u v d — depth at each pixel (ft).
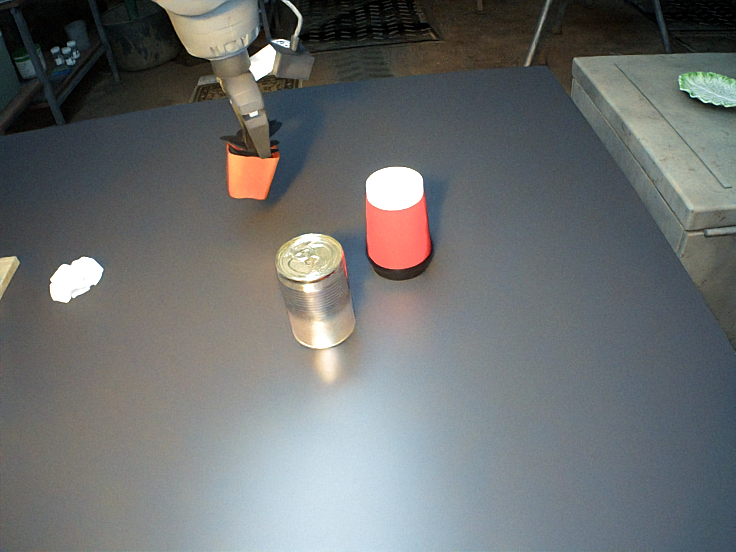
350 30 11.143
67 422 2.018
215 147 3.405
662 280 2.275
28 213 3.107
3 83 7.023
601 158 2.963
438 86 3.728
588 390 1.932
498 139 3.177
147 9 11.387
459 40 10.327
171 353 2.235
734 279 3.182
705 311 2.128
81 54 9.511
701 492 1.599
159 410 2.035
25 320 2.447
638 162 3.417
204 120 3.690
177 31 2.096
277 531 1.668
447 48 10.077
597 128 4.045
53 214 3.066
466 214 2.707
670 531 1.527
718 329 2.054
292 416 1.976
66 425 2.008
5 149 3.778
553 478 1.709
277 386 2.076
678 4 11.340
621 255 2.408
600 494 1.648
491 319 2.218
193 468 1.849
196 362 2.191
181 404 2.048
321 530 1.661
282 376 2.108
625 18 10.792
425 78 3.835
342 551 1.606
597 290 2.273
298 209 2.857
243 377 2.119
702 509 1.559
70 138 3.752
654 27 10.387
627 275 2.317
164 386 2.115
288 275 1.985
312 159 3.190
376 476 1.780
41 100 8.058
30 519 1.725
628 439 1.773
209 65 10.581
